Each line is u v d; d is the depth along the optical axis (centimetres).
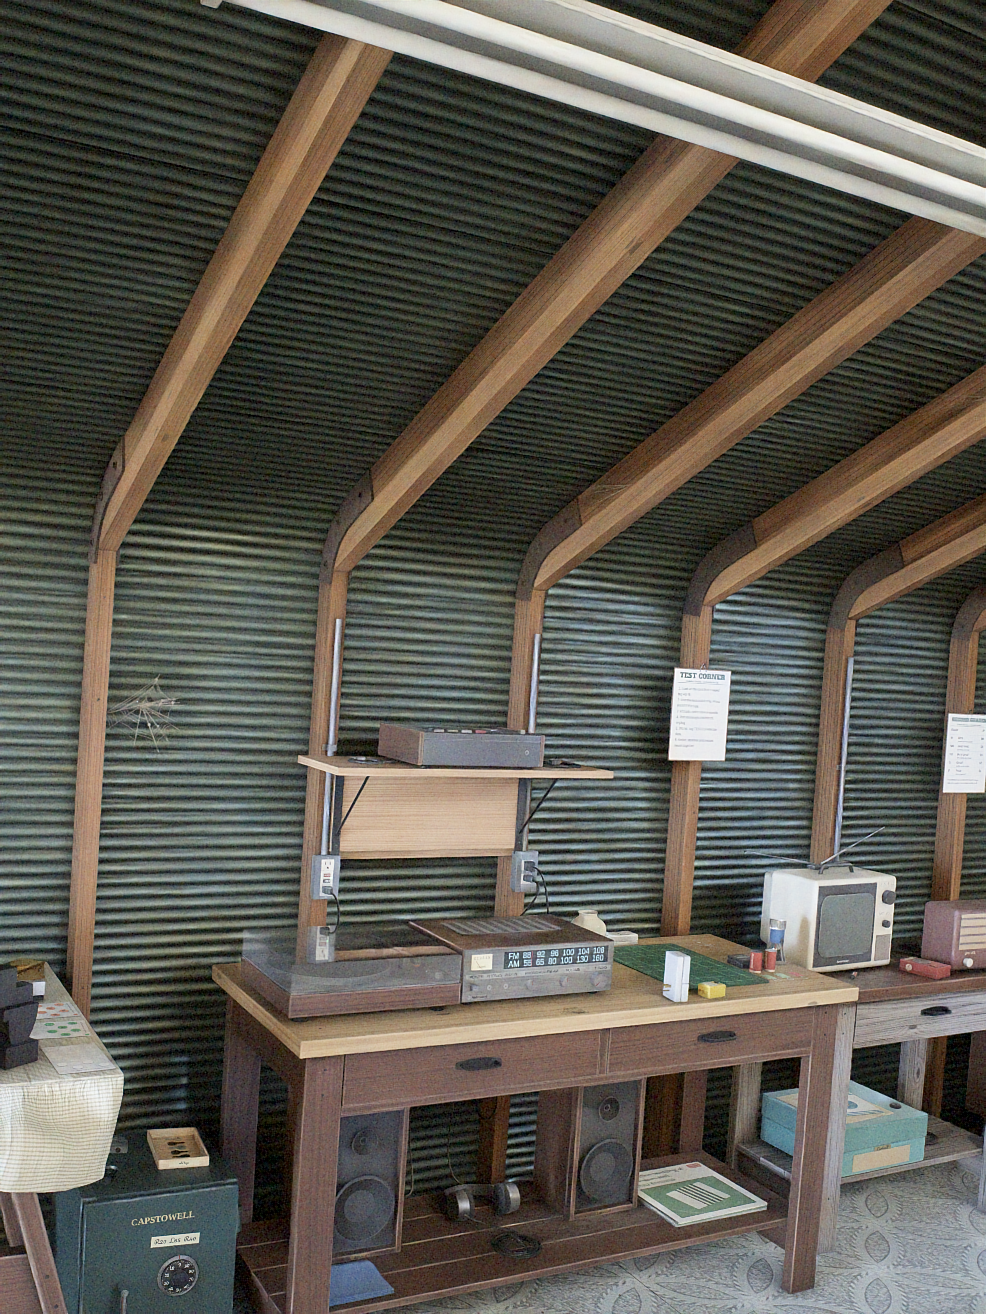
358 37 147.3
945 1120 475.4
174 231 225.5
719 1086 421.2
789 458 340.8
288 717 343.4
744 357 288.2
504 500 345.5
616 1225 336.5
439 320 261.8
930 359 299.8
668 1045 318.7
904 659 452.4
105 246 226.5
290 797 344.3
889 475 329.4
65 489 304.8
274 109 200.5
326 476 320.6
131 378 267.6
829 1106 346.8
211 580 331.5
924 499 376.9
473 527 356.6
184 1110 334.3
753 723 420.7
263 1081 345.0
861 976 381.7
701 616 396.2
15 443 287.2
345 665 350.0
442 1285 298.1
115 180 210.7
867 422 326.9
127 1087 326.5
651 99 167.2
